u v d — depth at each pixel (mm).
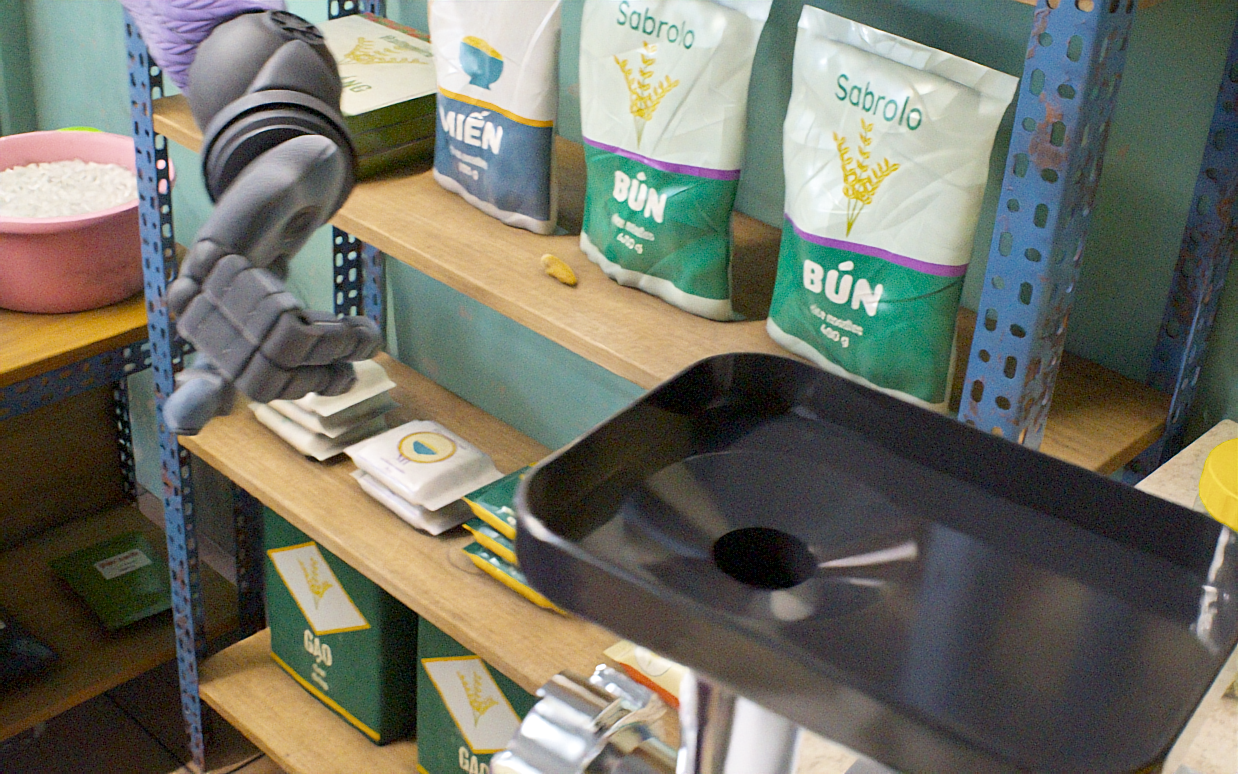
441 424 1816
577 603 460
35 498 2198
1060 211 931
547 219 1401
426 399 1861
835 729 420
